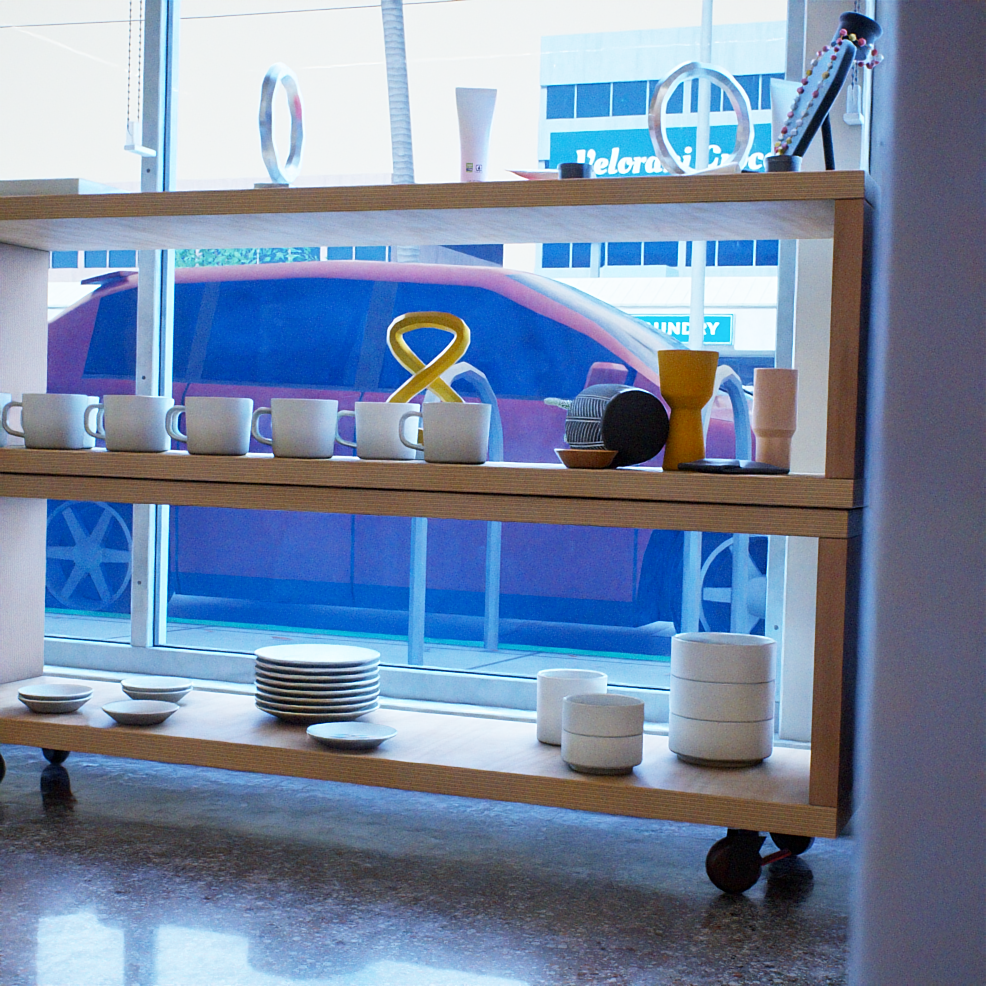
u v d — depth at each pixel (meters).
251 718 2.523
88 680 2.851
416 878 2.151
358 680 2.558
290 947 1.848
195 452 2.379
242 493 2.309
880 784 0.074
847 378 1.994
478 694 2.763
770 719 2.274
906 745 0.073
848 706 2.070
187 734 2.375
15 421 2.795
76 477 2.410
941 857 0.073
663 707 2.646
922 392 0.073
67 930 1.886
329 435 2.337
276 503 2.290
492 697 2.754
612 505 2.112
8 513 2.778
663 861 2.277
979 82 0.072
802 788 2.127
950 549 0.072
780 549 2.573
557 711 2.360
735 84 2.320
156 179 2.972
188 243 2.677
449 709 2.710
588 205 2.110
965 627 0.072
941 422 0.072
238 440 2.386
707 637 2.373
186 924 1.922
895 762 0.074
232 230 2.485
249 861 2.211
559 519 2.138
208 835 2.346
